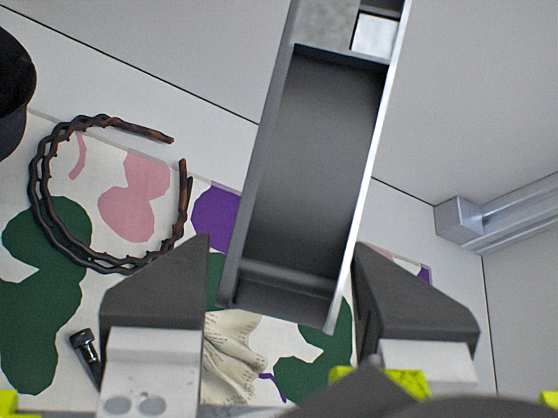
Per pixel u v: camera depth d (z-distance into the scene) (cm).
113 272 59.8
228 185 71.3
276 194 24.5
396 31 25.2
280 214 24.6
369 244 80.7
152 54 67.8
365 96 25.3
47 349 54.8
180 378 19.2
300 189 24.5
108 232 61.4
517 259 88.8
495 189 87.0
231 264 24.2
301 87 25.2
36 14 63.7
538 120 75.4
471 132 77.3
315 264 25.0
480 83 70.6
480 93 71.8
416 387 18.3
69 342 56.0
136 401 18.5
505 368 85.5
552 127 76.4
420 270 84.5
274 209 24.6
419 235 86.7
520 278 87.6
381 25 25.2
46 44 64.2
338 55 25.2
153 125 68.3
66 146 61.8
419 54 67.2
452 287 87.1
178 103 71.1
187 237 66.1
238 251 24.3
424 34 65.0
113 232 61.7
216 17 63.6
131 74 68.8
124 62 75.2
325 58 25.8
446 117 75.2
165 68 69.4
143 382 19.0
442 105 73.5
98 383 55.5
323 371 70.4
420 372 18.7
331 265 25.0
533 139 78.2
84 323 57.3
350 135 24.6
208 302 65.1
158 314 19.9
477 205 90.2
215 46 66.8
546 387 80.9
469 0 61.5
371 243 81.1
